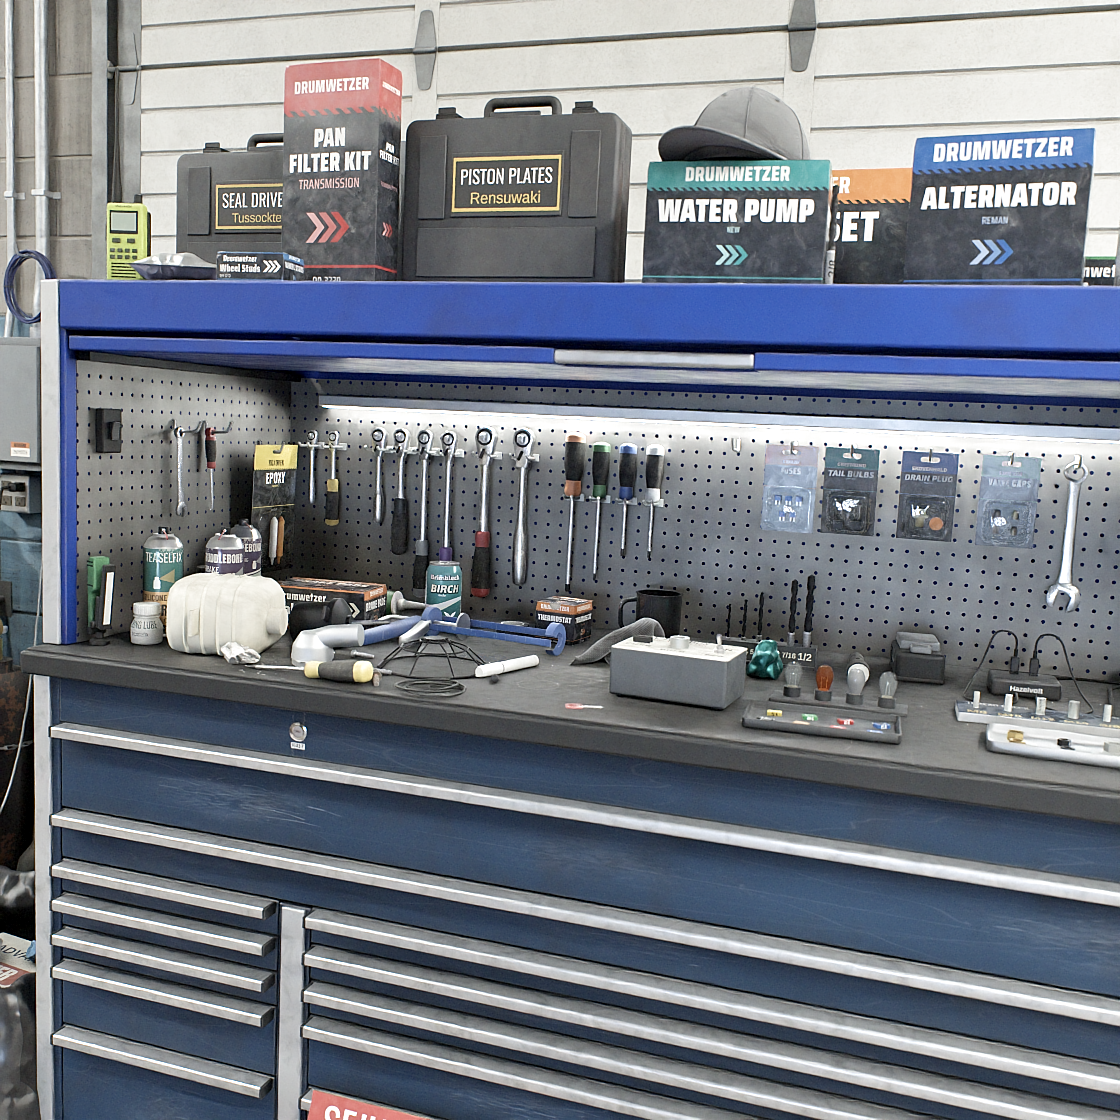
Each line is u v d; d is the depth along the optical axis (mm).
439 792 1552
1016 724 1554
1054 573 1919
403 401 2232
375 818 1622
